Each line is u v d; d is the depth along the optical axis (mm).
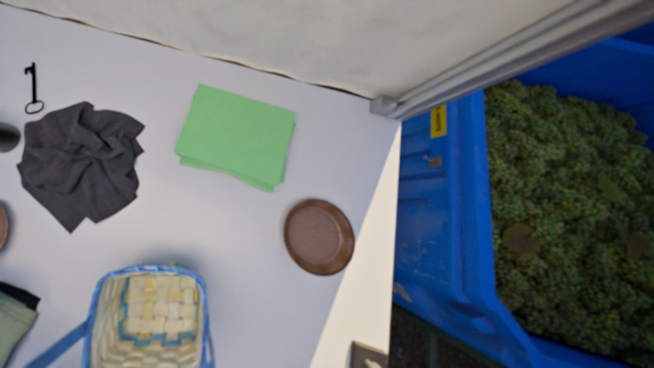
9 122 535
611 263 762
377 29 386
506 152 890
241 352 413
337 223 471
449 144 763
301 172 507
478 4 312
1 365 388
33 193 488
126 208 483
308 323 427
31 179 459
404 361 1119
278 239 468
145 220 476
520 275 782
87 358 320
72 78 569
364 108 552
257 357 412
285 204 487
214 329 423
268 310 432
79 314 428
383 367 399
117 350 372
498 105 1009
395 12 351
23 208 481
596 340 728
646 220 814
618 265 791
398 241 855
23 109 545
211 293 439
